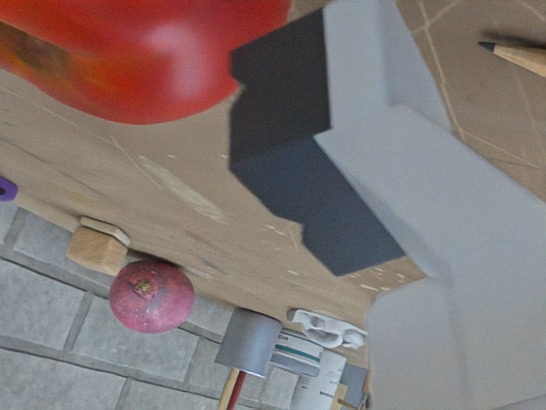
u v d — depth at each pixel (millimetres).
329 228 66
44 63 114
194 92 115
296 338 1007
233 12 107
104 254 586
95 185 463
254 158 58
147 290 669
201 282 788
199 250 586
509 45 165
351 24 61
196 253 605
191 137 308
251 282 673
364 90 56
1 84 320
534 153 221
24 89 317
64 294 735
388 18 63
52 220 671
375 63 57
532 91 186
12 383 704
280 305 777
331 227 66
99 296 781
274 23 117
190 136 308
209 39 107
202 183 377
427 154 50
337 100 57
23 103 338
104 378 821
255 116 60
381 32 59
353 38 60
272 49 64
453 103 205
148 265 691
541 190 248
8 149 440
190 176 371
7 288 671
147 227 555
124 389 859
